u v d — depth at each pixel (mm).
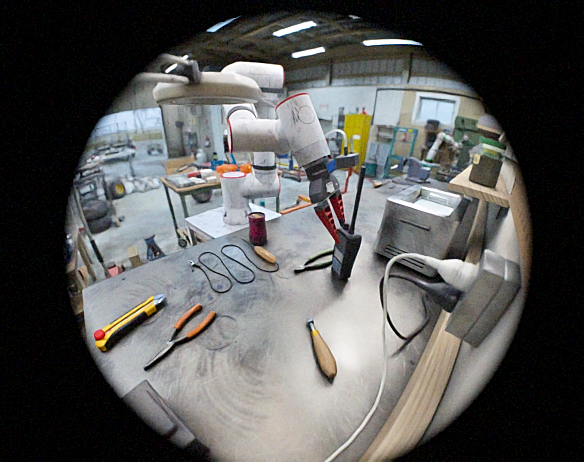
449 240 487
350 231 484
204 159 6753
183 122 7431
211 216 1004
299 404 295
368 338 401
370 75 5226
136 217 2935
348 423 272
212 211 1059
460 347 297
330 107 6319
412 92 4584
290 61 6603
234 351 366
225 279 535
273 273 565
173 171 4675
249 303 469
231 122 449
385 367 314
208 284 516
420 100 4617
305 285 529
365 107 5565
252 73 648
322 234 774
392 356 367
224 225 925
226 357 355
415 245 555
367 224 868
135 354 338
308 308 464
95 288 467
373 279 560
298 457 232
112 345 343
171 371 322
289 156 8375
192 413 270
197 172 1923
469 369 203
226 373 330
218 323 417
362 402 298
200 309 442
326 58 5705
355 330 417
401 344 389
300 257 637
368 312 460
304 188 4500
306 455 234
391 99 5002
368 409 288
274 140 493
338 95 5975
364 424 265
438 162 4785
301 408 290
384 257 656
